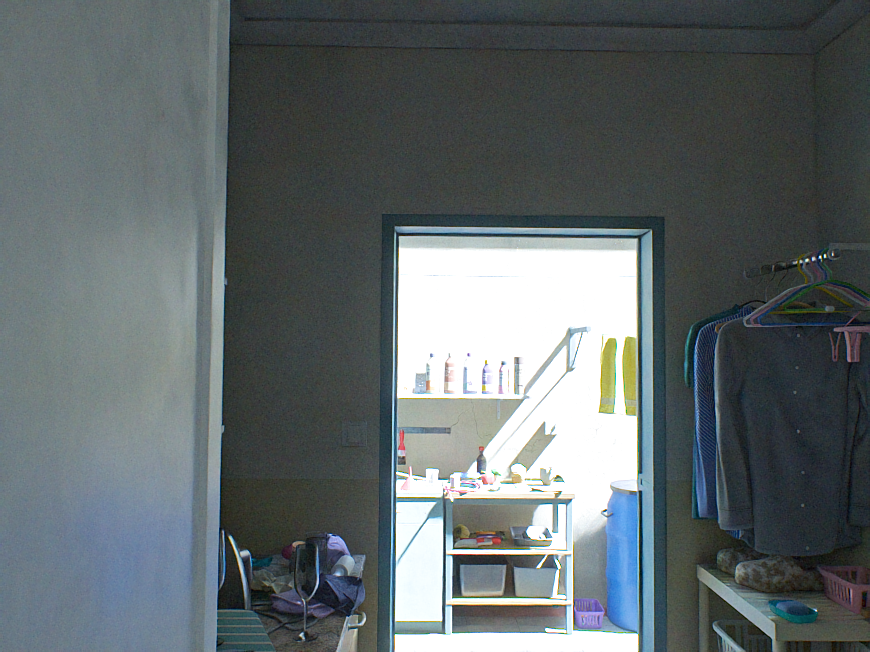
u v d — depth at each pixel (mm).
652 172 2618
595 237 2744
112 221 520
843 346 2242
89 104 483
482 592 4275
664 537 2566
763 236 2617
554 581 4277
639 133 2624
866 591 2231
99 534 503
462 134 2610
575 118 2621
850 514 2227
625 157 2619
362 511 2543
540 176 2609
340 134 2600
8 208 390
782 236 2618
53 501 440
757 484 2209
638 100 2629
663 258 2610
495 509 4736
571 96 2624
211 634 745
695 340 2486
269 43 2596
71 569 464
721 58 2642
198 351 721
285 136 2596
